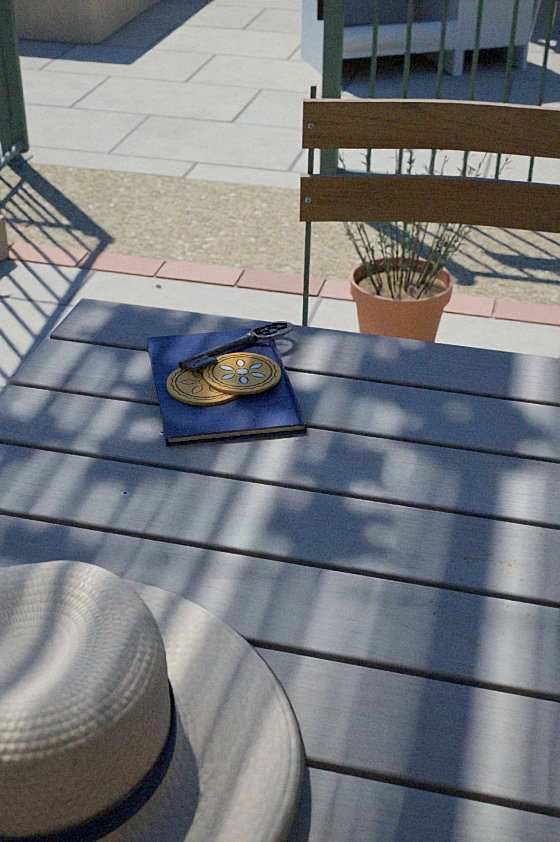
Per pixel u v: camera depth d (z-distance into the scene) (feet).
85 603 2.370
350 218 5.385
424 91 14.518
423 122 5.203
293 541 3.113
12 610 2.407
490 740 2.539
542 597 2.936
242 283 9.886
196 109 13.825
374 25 10.681
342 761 2.486
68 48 16.007
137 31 16.774
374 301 8.290
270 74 15.067
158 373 3.779
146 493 3.287
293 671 2.708
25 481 3.330
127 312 4.211
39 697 2.143
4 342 9.006
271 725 2.497
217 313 9.451
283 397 3.662
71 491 3.292
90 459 3.426
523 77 15.080
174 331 4.094
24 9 16.111
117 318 4.172
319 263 10.282
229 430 3.500
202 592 2.937
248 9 17.933
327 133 5.224
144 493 3.287
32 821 2.130
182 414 3.572
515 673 2.710
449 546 3.102
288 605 2.899
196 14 17.640
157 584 2.961
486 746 2.525
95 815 2.185
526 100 14.258
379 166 12.307
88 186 11.755
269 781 2.331
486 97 14.339
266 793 2.300
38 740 2.079
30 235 10.725
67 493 3.284
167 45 16.174
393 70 15.277
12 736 2.075
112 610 2.334
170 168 12.181
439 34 14.744
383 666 2.742
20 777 2.072
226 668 2.663
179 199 11.491
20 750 2.069
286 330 3.970
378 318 8.396
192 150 12.645
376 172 11.417
